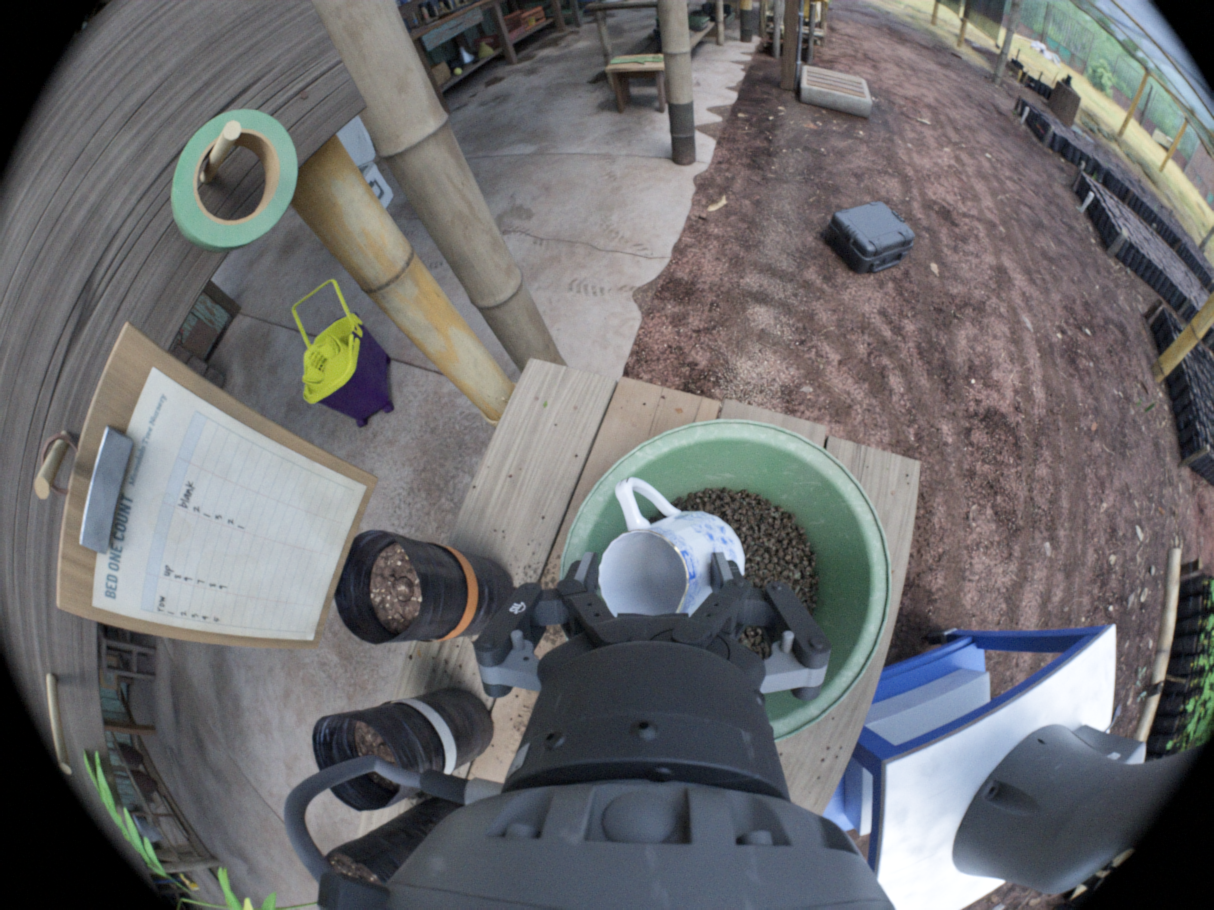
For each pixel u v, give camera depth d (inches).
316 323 62.77
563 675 3.93
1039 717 8.91
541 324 32.20
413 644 15.28
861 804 16.56
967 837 6.67
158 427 4.12
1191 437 20.90
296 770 29.88
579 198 63.13
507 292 26.78
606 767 2.46
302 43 4.80
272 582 7.17
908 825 8.74
